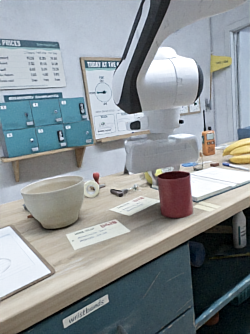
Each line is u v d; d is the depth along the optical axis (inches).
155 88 17.64
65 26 89.42
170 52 20.31
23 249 20.54
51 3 85.92
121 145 108.29
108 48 99.95
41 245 21.18
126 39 104.21
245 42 129.14
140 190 32.77
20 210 31.30
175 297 21.27
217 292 29.11
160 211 25.05
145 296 19.25
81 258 18.30
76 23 91.57
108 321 17.47
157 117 22.13
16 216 29.28
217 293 28.96
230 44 125.32
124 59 16.50
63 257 18.77
